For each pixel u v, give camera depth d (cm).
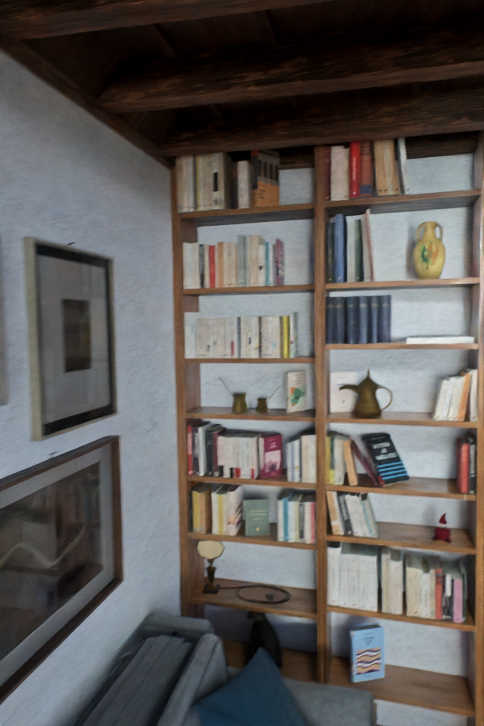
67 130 144.7
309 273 221.6
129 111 160.4
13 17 112.4
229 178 214.2
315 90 143.1
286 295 224.9
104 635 164.9
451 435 211.2
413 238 209.5
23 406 127.0
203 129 192.9
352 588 207.3
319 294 200.6
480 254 184.8
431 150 198.2
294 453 210.1
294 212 206.2
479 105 168.1
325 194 197.1
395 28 131.3
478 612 193.5
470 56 127.2
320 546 207.6
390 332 196.9
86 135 153.8
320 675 211.5
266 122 186.5
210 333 215.3
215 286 214.3
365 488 201.6
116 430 171.3
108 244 166.0
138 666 161.6
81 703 152.8
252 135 188.2
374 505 221.4
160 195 204.7
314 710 173.1
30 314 127.3
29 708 130.5
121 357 174.4
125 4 105.4
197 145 194.0
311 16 128.8
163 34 136.5
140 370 188.1
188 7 105.1
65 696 145.1
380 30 132.3
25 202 127.7
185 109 188.2
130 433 180.8
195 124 193.6
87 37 136.7
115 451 164.6
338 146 194.6
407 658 222.5
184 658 165.8
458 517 212.8
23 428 127.1
